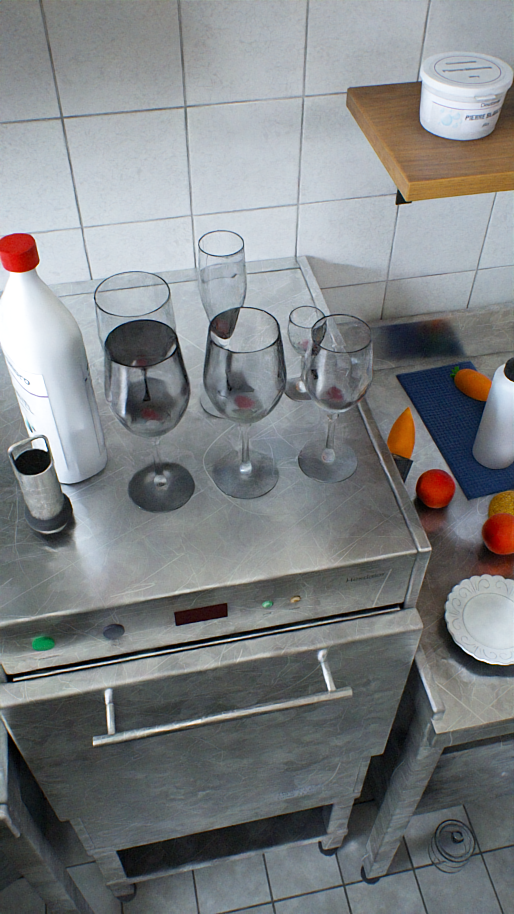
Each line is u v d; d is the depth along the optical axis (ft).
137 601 2.539
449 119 2.893
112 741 2.699
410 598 2.895
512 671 3.232
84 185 3.346
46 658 2.677
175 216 3.543
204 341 3.386
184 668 2.750
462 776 5.059
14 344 2.408
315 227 3.736
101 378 3.228
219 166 3.408
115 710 2.838
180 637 2.759
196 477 2.880
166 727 2.728
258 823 5.060
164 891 5.285
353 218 3.743
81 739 2.956
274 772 3.634
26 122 3.105
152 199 3.457
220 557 2.648
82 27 2.895
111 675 2.730
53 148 3.201
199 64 3.077
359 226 3.783
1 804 2.811
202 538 2.699
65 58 2.961
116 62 3.009
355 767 4.124
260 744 3.352
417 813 5.472
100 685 2.707
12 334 2.403
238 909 5.221
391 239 3.878
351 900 5.256
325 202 3.651
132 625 2.635
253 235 3.698
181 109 3.193
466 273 4.137
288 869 5.379
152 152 3.300
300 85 3.221
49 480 2.539
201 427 3.047
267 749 3.410
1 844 3.335
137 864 4.896
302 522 2.747
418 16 3.115
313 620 2.892
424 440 4.086
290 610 2.779
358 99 3.171
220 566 2.624
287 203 3.611
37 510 2.619
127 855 4.930
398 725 4.726
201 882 5.323
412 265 4.023
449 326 4.302
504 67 2.905
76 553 2.655
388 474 2.897
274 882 5.325
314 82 3.223
